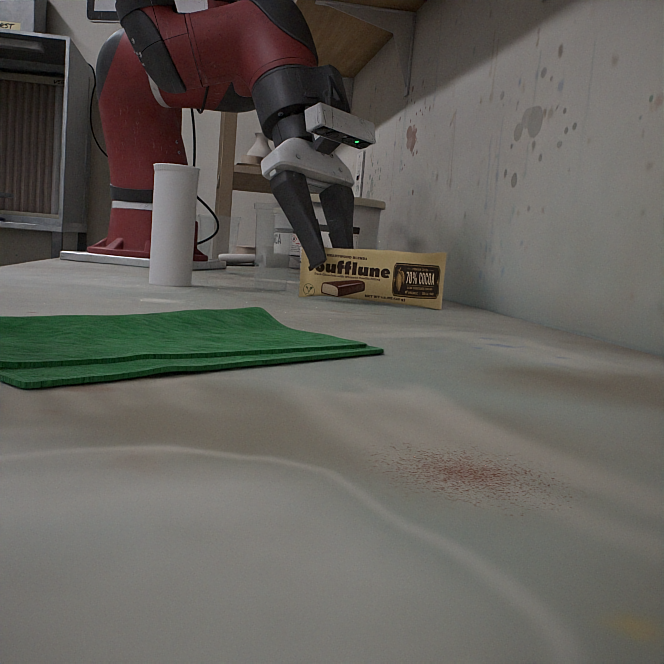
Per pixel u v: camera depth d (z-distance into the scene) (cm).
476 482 20.1
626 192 62.9
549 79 78.6
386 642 11.7
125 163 126.7
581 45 72.2
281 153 81.0
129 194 127.0
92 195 340.7
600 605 13.5
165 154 128.0
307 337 44.2
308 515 16.8
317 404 28.5
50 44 280.7
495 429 26.8
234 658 10.9
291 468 20.2
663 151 58.1
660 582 14.8
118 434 22.1
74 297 62.8
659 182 58.4
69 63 274.4
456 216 105.0
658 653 12.0
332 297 88.9
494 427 27.1
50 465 18.8
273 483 18.9
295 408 27.5
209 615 12.0
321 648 11.3
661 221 57.8
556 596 13.8
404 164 134.2
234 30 87.1
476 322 70.8
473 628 12.3
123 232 128.1
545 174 78.1
